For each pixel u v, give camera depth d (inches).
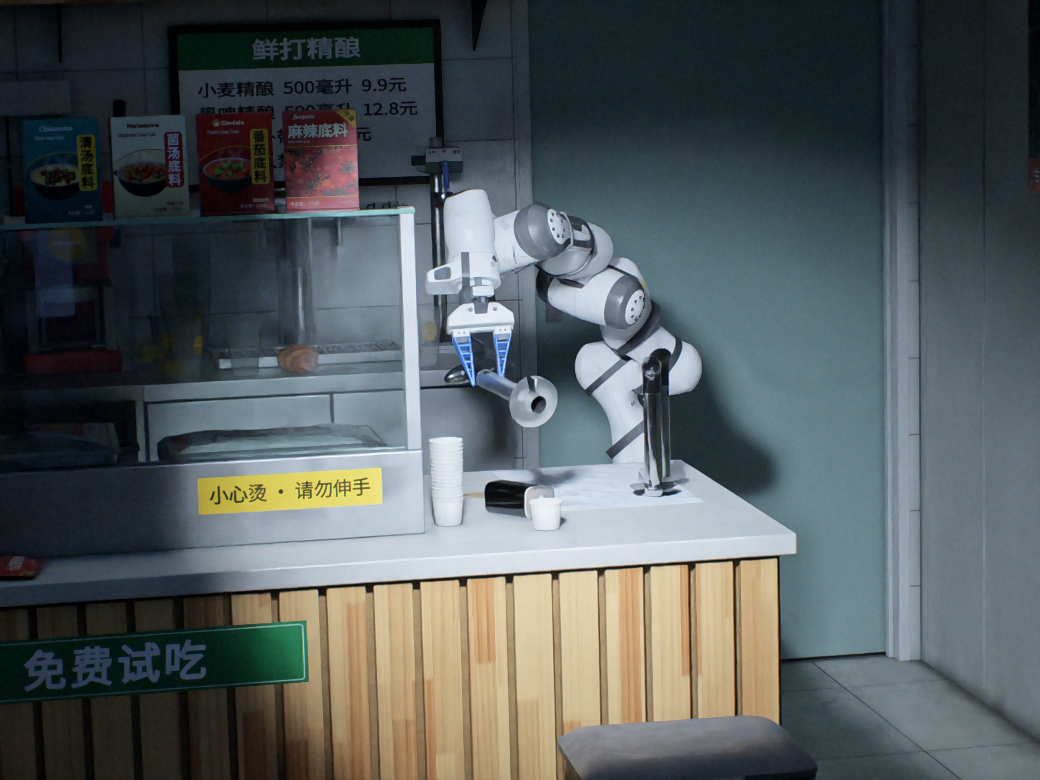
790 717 249.30
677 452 265.07
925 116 260.34
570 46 257.35
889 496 268.81
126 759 160.85
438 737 164.47
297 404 229.56
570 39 257.25
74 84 245.72
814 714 250.13
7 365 241.76
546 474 190.35
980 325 248.03
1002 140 240.00
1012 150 237.72
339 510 168.45
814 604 270.10
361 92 249.92
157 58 246.86
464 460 233.11
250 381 228.10
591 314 194.03
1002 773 229.36
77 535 165.44
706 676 167.32
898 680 261.89
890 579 270.06
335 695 162.83
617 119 259.24
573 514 174.94
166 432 227.69
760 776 154.56
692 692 168.04
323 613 162.70
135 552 166.23
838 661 270.13
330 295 253.04
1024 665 241.54
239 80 247.57
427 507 178.84
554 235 179.10
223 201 167.02
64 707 159.68
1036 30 230.01
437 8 251.27
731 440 265.99
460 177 253.91
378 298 253.98
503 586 163.95
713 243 262.83
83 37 245.30
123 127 165.09
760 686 168.12
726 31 260.14
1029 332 236.01
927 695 255.91
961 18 248.67
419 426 168.87
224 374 231.56
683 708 167.32
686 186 261.50
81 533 165.47
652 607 166.01
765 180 262.98
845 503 269.25
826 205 264.55
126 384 226.81
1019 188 236.54
